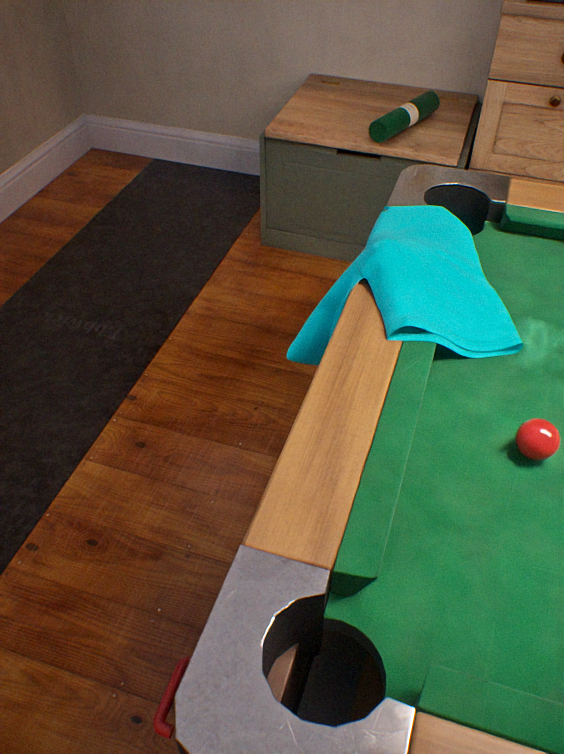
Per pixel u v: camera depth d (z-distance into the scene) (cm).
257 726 55.1
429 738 54.8
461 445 82.8
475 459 81.2
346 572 65.6
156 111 296.8
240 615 62.0
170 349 214.3
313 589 64.0
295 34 257.0
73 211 275.1
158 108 295.6
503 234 118.2
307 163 231.0
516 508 76.1
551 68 199.8
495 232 118.6
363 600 67.8
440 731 55.2
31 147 279.0
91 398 197.5
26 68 265.5
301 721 55.4
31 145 278.7
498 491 77.8
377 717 55.7
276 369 208.2
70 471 178.0
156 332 219.7
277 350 214.7
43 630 146.8
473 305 99.7
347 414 80.8
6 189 267.1
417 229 110.9
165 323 223.1
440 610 67.1
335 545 67.8
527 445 78.6
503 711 56.4
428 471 79.8
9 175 267.9
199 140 297.7
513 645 64.6
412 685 61.7
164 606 151.2
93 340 216.4
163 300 232.1
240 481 176.8
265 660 63.8
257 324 224.0
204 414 194.1
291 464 75.2
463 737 54.9
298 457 75.9
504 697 57.2
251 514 169.4
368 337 91.2
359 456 76.1
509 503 76.6
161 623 148.3
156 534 164.8
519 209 116.6
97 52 287.1
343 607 67.2
